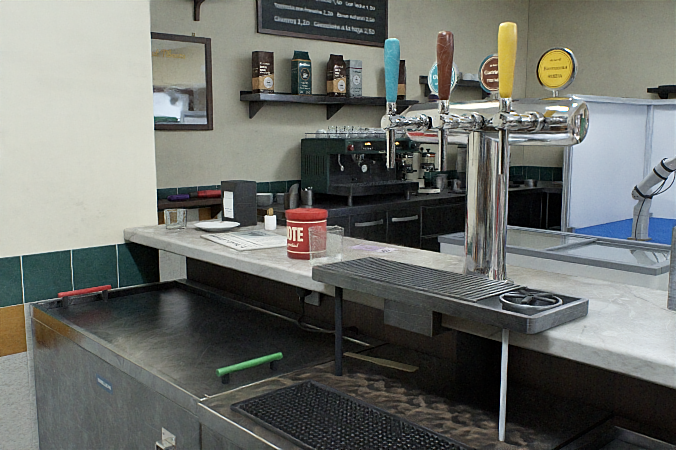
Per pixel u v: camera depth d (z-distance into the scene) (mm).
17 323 2032
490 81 1372
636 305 1241
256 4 4657
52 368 1940
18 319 2032
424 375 1443
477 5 6306
